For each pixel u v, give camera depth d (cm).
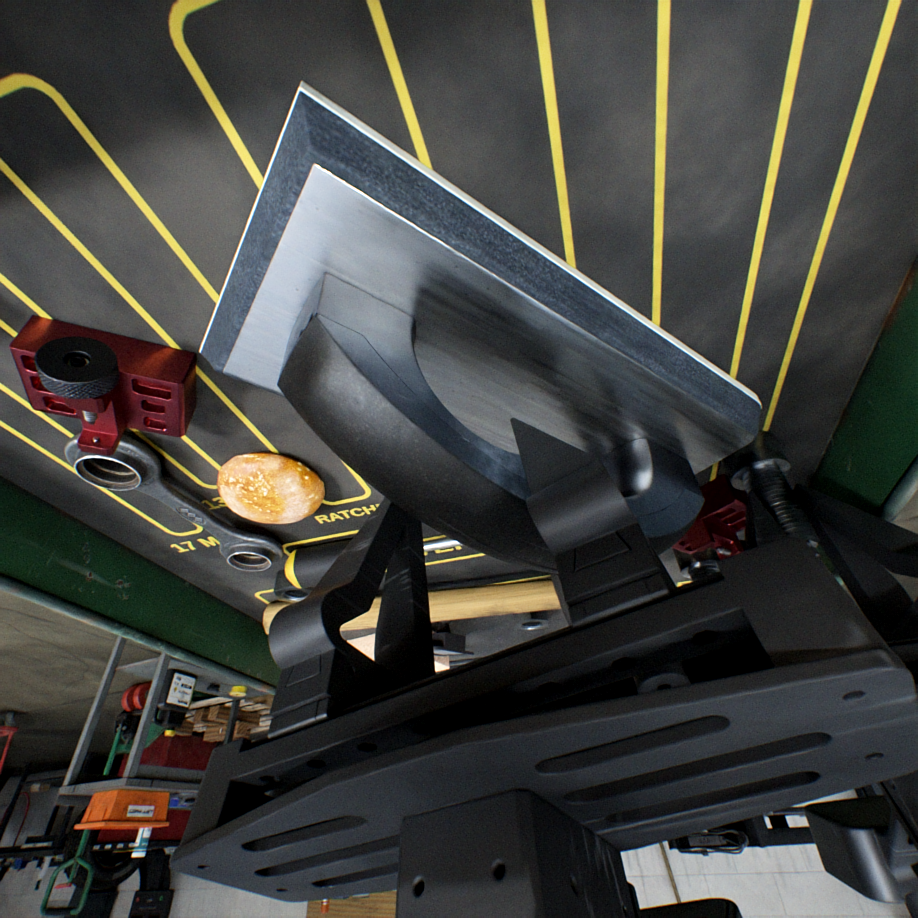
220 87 14.5
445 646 43.5
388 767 8.4
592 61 14.3
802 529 24.5
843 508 24.0
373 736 10.9
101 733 486.0
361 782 8.7
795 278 20.2
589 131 15.7
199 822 11.7
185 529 33.7
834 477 29.4
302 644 13.2
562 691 9.8
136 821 220.6
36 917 546.8
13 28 13.3
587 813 9.8
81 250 18.0
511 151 16.1
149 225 17.5
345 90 14.6
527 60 14.2
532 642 10.3
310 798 9.1
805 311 21.6
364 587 14.9
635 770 8.6
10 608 246.1
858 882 20.9
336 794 9.0
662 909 15.1
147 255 18.4
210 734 373.0
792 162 16.7
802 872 312.9
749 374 24.4
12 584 27.8
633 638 8.9
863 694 7.1
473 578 41.7
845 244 19.1
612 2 13.3
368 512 32.8
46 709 404.3
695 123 15.7
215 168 16.2
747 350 23.2
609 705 7.6
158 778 226.9
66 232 17.5
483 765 8.3
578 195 17.3
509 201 17.4
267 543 33.1
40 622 261.7
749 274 19.9
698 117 15.6
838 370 24.4
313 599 13.6
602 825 10.2
